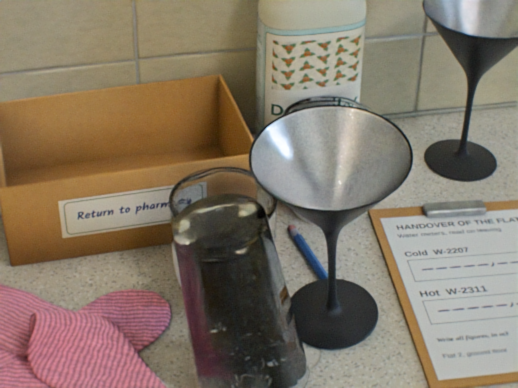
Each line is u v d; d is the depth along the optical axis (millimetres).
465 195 953
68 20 925
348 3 879
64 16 922
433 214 912
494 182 972
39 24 920
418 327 793
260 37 903
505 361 760
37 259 858
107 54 956
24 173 970
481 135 1045
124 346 764
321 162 737
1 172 861
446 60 1048
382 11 996
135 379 742
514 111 1088
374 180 716
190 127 995
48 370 740
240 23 969
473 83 943
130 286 838
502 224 908
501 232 898
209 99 982
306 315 798
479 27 949
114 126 972
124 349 762
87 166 981
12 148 955
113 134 977
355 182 731
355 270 859
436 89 1067
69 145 971
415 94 1067
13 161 964
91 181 826
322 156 736
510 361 760
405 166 683
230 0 952
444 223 908
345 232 903
